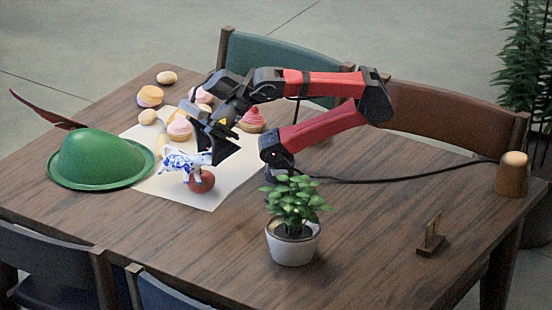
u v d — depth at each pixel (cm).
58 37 528.7
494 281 338.7
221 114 307.5
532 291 389.7
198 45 522.1
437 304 285.3
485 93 488.6
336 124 312.3
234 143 306.4
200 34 530.1
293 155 316.3
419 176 325.6
